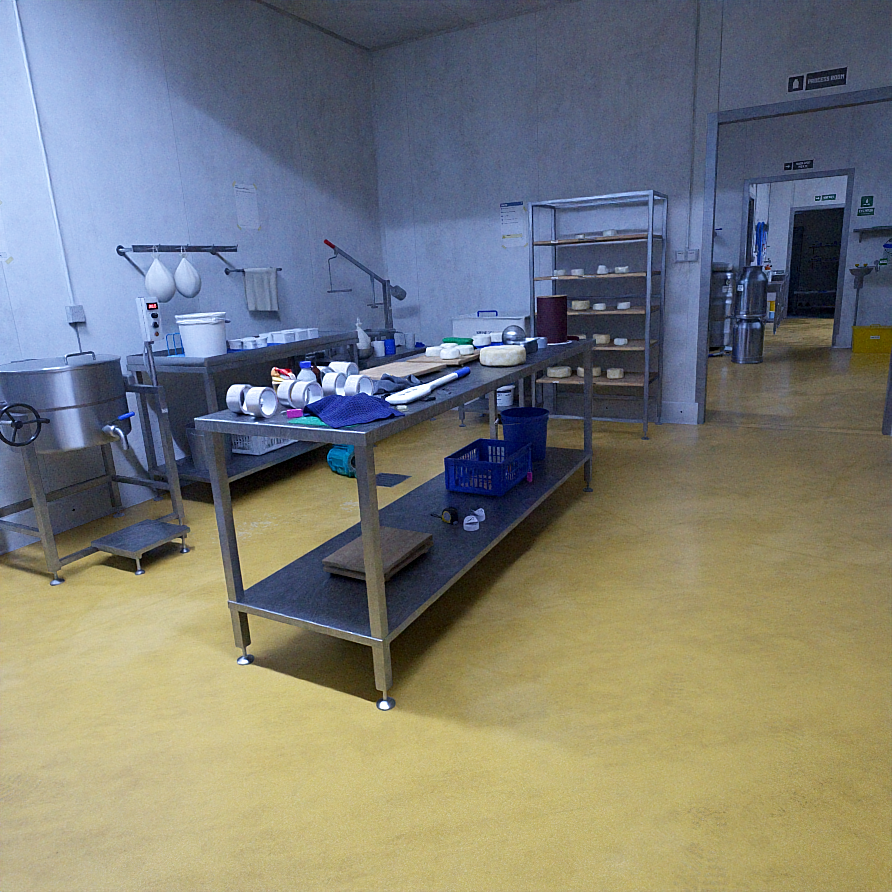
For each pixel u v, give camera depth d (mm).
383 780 1739
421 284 6125
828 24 4256
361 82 5737
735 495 3655
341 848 1540
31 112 3375
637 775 1710
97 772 1824
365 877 1462
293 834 1586
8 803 1730
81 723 2033
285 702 2081
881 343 8230
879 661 2125
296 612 2147
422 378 2618
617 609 2528
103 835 1613
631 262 5194
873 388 6217
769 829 1528
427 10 5008
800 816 1559
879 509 3352
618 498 3706
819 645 2228
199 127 4288
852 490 3634
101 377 3113
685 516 3397
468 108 5506
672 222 4983
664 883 1410
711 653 2216
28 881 1498
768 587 2632
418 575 2362
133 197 3913
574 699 2021
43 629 2612
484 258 5767
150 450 4026
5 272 3324
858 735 1808
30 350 3460
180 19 4103
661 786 1670
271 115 4836
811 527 3179
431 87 5612
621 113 4963
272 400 2063
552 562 2956
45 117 3438
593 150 5122
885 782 1644
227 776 1783
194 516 3786
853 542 2993
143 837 1601
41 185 3446
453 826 1584
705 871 1433
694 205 4884
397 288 5796
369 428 1820
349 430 1809
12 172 3318
